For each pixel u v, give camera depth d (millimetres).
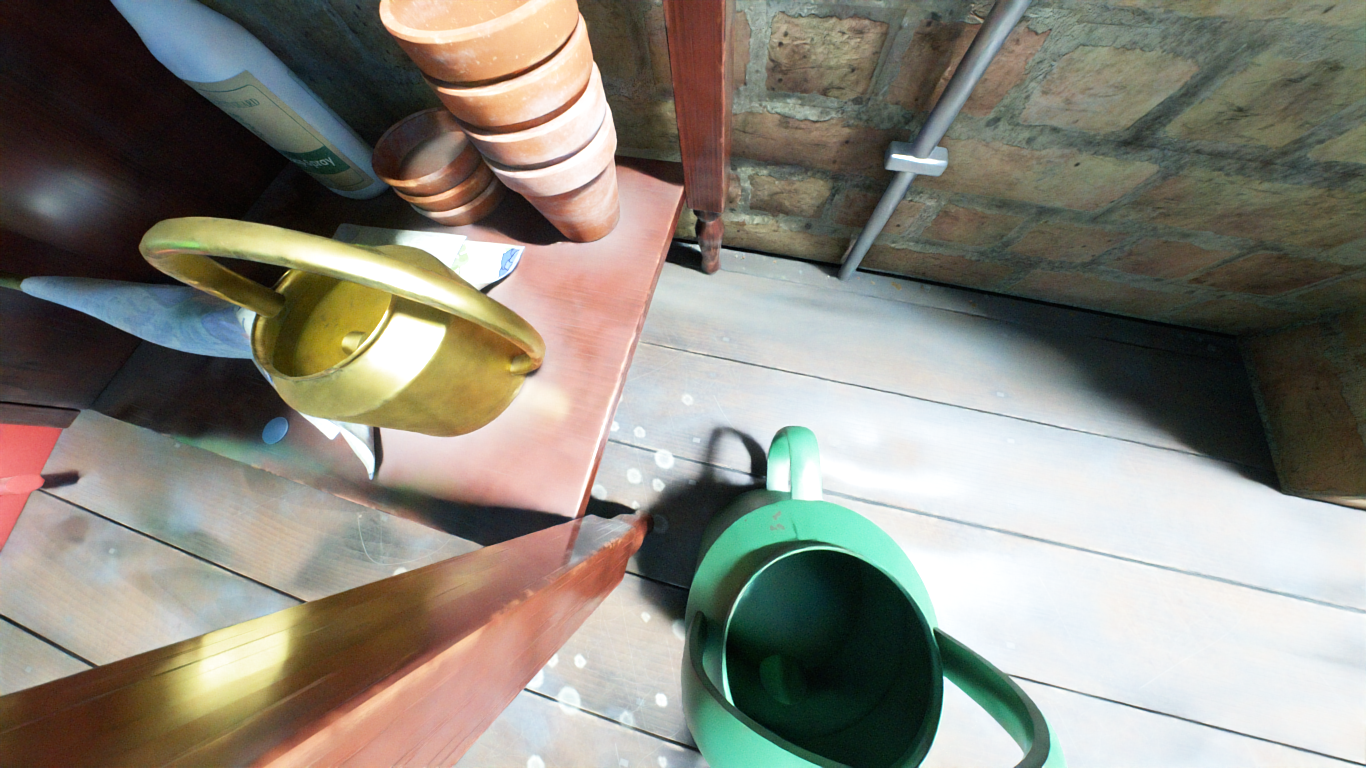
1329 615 328
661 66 295
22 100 243
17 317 258
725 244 514
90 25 262
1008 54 231
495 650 98
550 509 249
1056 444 402
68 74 258
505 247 332
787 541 211
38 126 251
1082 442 400
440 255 332
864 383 441
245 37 247
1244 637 327
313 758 50
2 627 391
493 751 332
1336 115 216
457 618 90
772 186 394
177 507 433
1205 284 368
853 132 312
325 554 404
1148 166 273
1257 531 357
